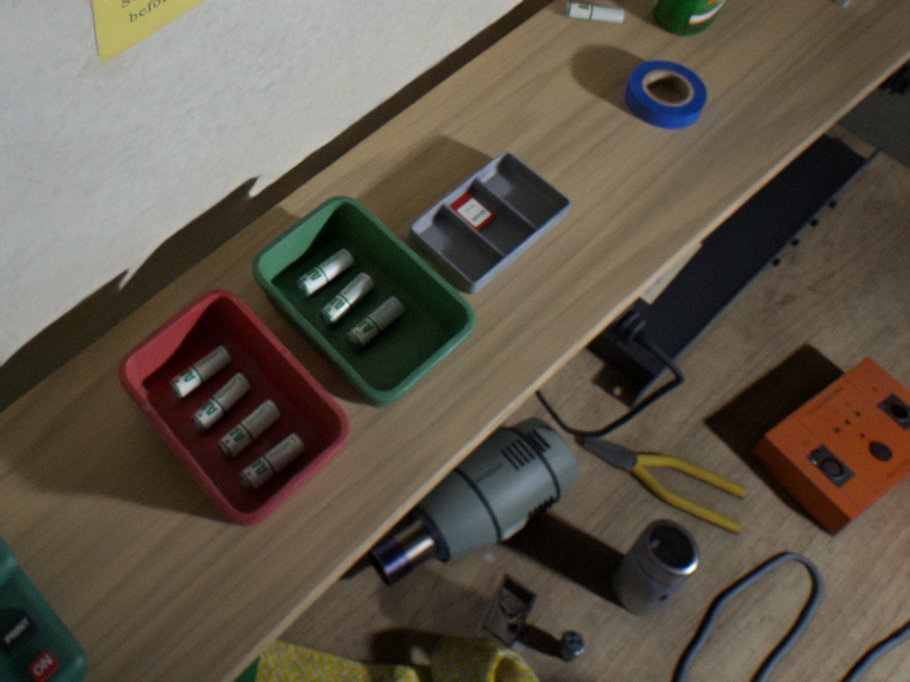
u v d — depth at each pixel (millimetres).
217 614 800
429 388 895
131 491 855
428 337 917
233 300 900
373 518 835
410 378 854
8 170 759
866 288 1423
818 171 1482
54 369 967
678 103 1036
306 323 885
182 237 980
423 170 1023
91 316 956
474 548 1204
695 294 1379
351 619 1208
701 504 1269
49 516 846
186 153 900
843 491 1224
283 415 882
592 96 1068
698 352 1377
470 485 1210
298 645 1191
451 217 980
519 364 904
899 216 1484
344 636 1198
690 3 1074
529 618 1203
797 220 1438
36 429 888
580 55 1100
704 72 1081
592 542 1247
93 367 917
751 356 1372
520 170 1007
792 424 1268
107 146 820
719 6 1090
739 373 1359
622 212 988
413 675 1148
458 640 1152
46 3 684
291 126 991
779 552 1237
